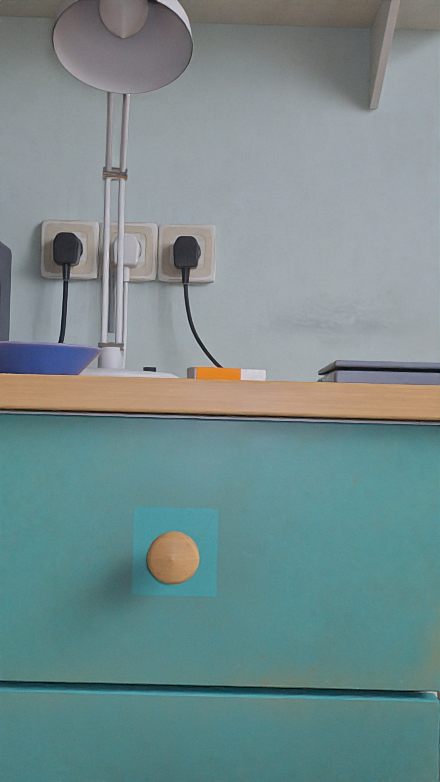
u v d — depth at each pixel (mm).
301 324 1236
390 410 604
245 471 623
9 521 621
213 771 619
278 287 1237
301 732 621
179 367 1233
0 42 1239
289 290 1237
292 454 624
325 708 621
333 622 622
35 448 622
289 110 1242
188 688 632
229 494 623
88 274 1219
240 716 620
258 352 1235
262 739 620
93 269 1219
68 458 622
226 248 1237
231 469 623
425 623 623
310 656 622
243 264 1237
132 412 642
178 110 1240
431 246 1240
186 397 603
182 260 1191
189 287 1235
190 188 1238
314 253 1238
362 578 623
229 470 623
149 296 1235
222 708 620
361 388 604
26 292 1233
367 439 625
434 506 624
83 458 622
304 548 623
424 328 1238
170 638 621
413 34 1245
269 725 620
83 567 621
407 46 1245
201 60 1241
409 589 623
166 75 882
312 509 623
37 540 621
